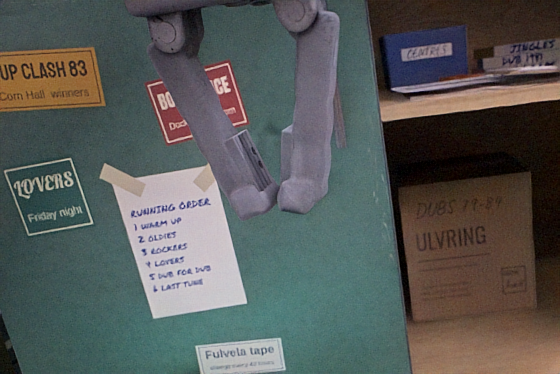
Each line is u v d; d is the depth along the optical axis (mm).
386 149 1484
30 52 785
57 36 781
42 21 775
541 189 1527
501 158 1353
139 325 912
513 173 1183
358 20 785
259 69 801
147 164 836
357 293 906
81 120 815
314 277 896
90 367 932
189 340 922
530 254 1236
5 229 859
